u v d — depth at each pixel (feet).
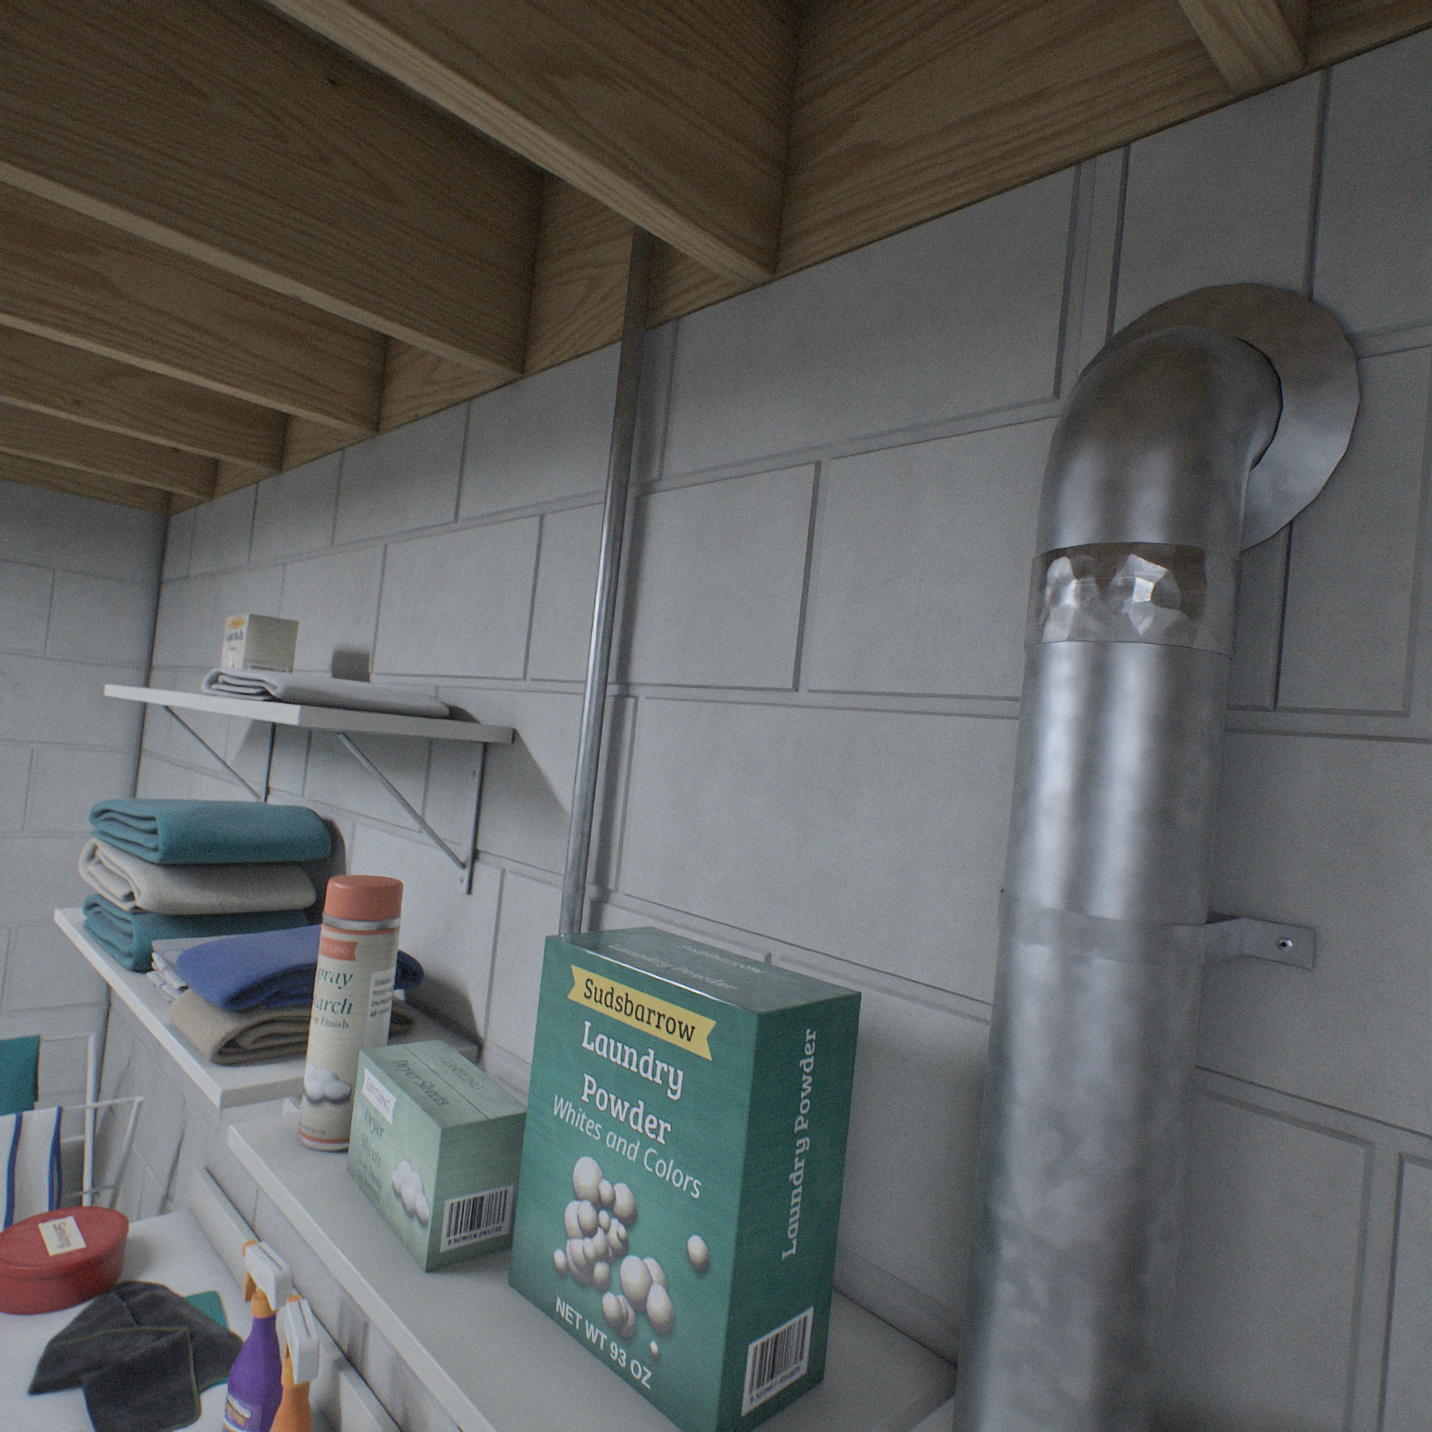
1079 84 2.049
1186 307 1.817
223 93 2.856
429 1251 2.099
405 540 4.280
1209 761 1.508
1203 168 1.842
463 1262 2.153
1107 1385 1.448
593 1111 1.941
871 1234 2.155
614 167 2.269
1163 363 1.561
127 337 3.846
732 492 2.729
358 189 3.157
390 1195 2.274
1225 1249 1.639
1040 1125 1.508
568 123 2.171
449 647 3.870
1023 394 2.079
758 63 2.590
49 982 6.985
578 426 3.338
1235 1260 1.626
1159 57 1.925
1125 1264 1.454
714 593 2.743
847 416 2.442
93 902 4.434
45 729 6.887
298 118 3.011
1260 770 1.669
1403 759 1.522
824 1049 1.807
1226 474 1.507
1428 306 1.556
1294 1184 1.575
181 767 6.475
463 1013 3.520
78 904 7.088
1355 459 1.611
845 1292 2.192
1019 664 2.026
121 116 2.677
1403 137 1.606
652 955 2.021
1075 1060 1.484
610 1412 1.726
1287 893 1.621
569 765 3.185
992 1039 1.635
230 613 6.014
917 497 2.258
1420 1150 1.470
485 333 3.515
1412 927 1.493
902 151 2.388
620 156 2.279
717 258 2.608
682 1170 1.752
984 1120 1.633
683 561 2.858
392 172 3.235
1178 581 1.480
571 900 2.944
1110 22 2.010
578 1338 1.914
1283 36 1.653
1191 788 1.486
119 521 7.145
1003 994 1.609
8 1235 4.519
